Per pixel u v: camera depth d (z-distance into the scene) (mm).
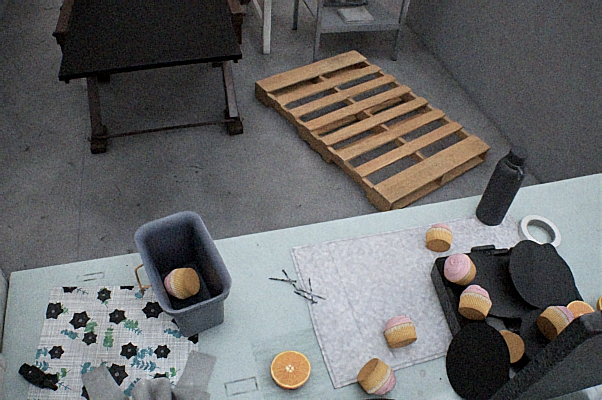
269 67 3252
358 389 859
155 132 2695
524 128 2721
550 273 966
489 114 3033
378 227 1136
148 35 1787
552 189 1281
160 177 2451
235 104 2728
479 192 2563
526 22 2533
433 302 998
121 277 981
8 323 876
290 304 975
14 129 2632
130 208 2290
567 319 824
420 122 2767
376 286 1016
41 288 941
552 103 2459
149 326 908
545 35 2411
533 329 868
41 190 2320
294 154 2652
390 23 3221
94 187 2366
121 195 2344
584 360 638
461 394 847
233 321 937
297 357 861
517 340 821
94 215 2240
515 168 1033
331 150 2552
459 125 2782
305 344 915
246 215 2322
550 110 2484
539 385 686
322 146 2594
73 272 977
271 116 2872
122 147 2588
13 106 2782
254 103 2951
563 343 597
